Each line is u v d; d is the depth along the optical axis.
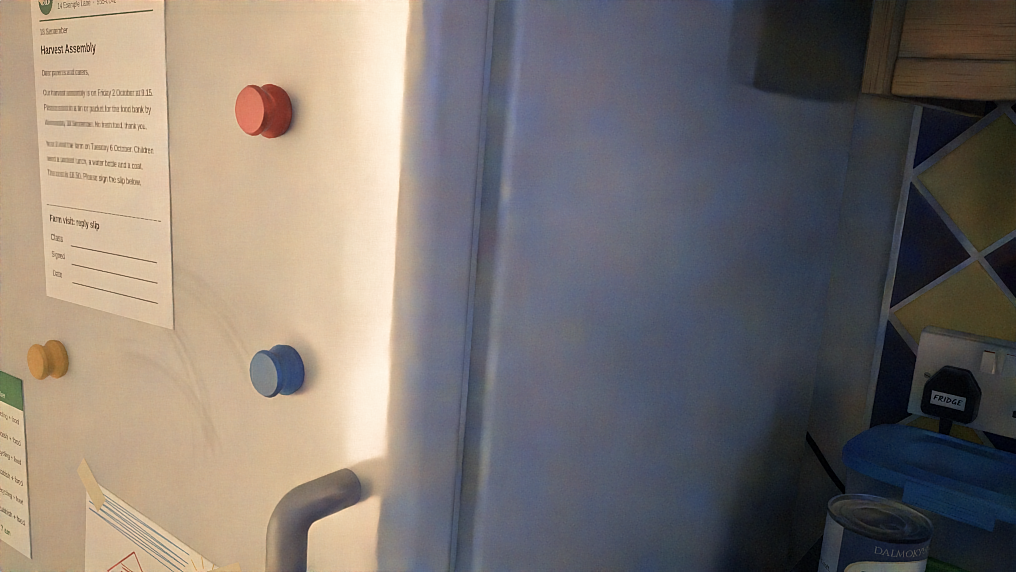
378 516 0.426
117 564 0.581
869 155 0.927
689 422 0.684
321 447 0.446
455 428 0.441
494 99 0.433
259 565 0.489
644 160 0.547
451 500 0.450
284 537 0.400
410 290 0.402
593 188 0.503
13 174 0.607
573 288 0.505
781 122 0.729
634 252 0.558
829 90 0.816
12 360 0.641
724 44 0.611
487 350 0.454
